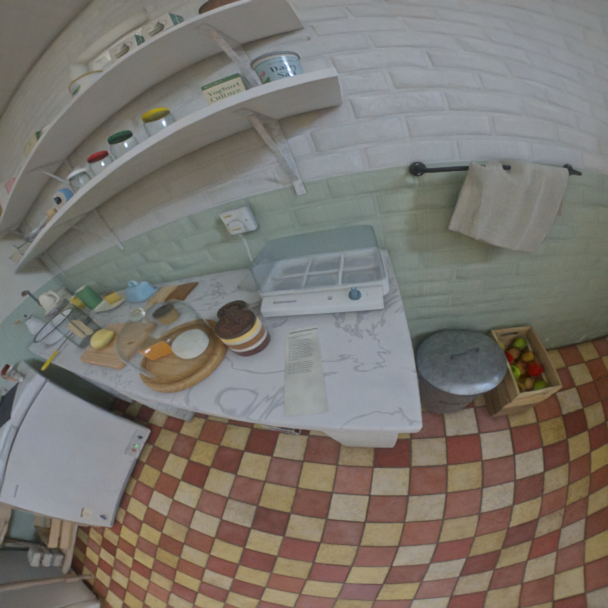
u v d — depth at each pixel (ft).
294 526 1.755
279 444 3.056
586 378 2.014
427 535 1.158
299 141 1.505
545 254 1.743
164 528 1.596
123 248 2.657
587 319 2.178
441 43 0.520
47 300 1.698
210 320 1.738
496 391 2.365
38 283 3.250
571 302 2.067
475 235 1.511
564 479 0.848
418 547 0.989
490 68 0.574
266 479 2.540
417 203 1.739
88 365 1.735
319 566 0.972
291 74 0.793
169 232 2.384
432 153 1.383
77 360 1.872
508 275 2.059
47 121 1.068
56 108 0.952
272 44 0.798
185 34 0.411
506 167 1.118
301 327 1.495
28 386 1.725
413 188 1.652
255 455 2.945
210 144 1.580
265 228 2.188
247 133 1.487
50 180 1.850
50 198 2.094
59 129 0.894
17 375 1.797
